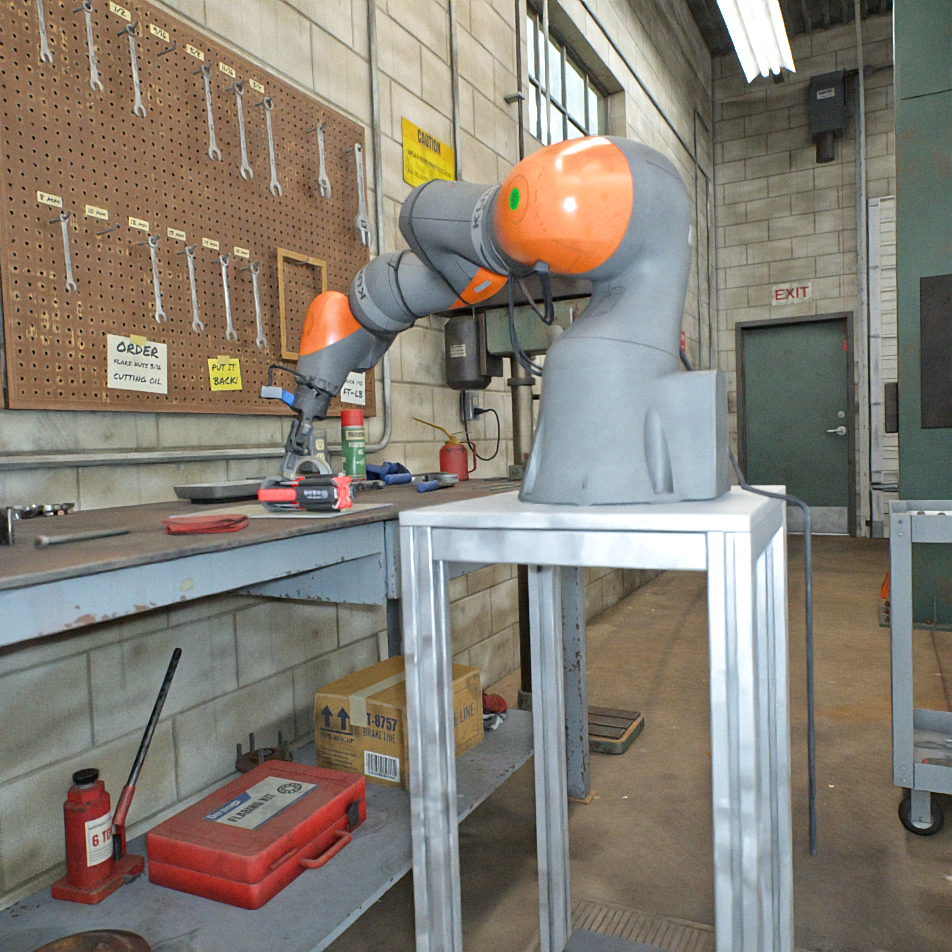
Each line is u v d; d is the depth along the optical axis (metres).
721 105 7.614
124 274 1.652
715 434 0.886
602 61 4.647
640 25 5.365
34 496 1.497
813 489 7.566
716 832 0.751
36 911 1.359
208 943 1.254
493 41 3.310
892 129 6.961
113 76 1.634
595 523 0.786
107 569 0.800
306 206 2.179
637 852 1.893
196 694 1.844
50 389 1.502
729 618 0.742
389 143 2.598
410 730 0.895
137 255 1.682
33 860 1.487
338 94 2.354
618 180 0.882
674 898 1.699
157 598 0.908
